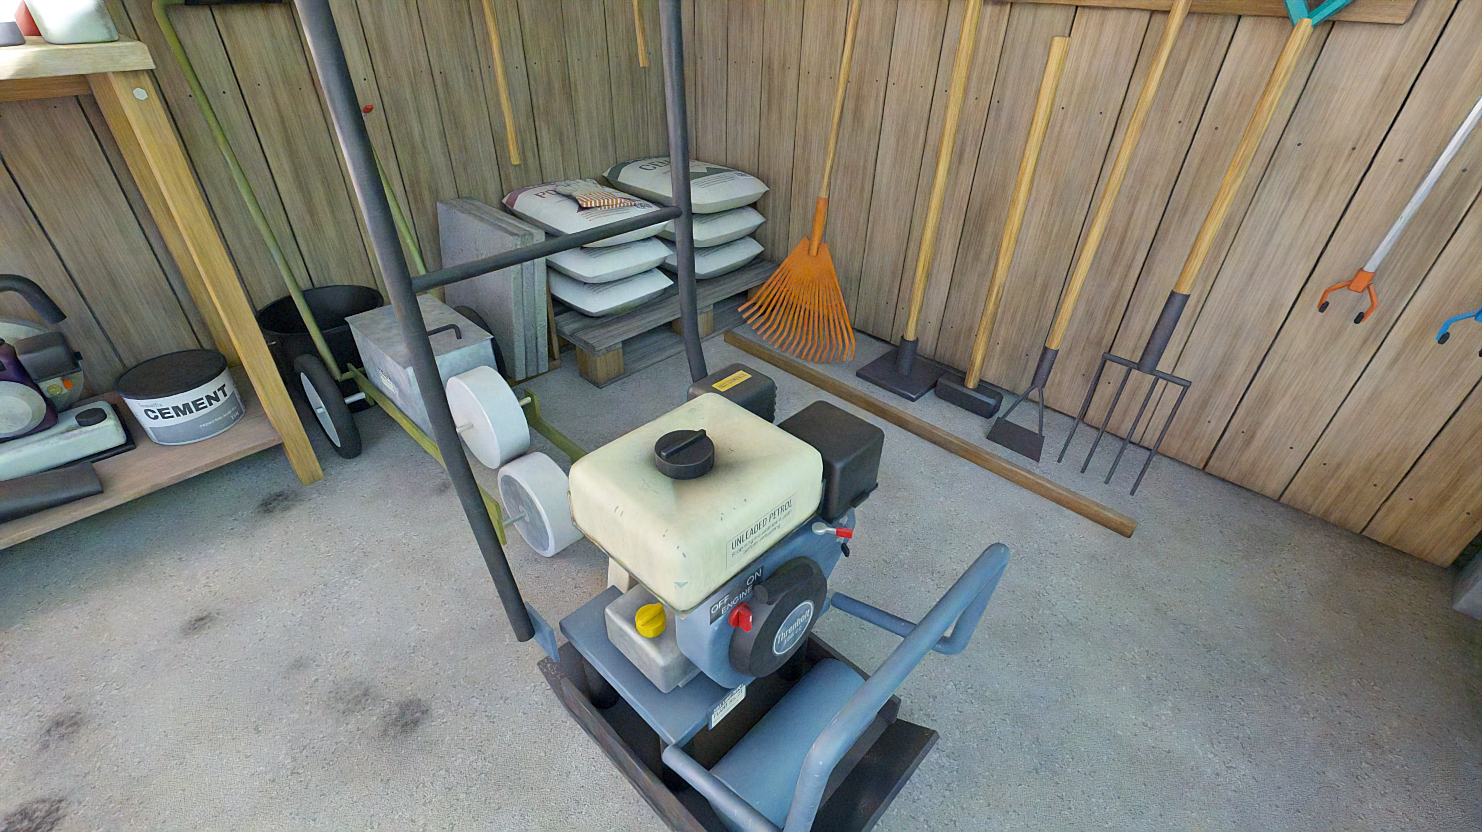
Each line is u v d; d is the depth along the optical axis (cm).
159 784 94.7
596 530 71.8
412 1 165.4
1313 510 144.9
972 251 176.4
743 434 76.1
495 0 179.4
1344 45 113.4
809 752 55.3
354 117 60.8
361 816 91.8
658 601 88.3
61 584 124.1
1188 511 147.6
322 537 135.6
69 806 91.9
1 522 116.0
